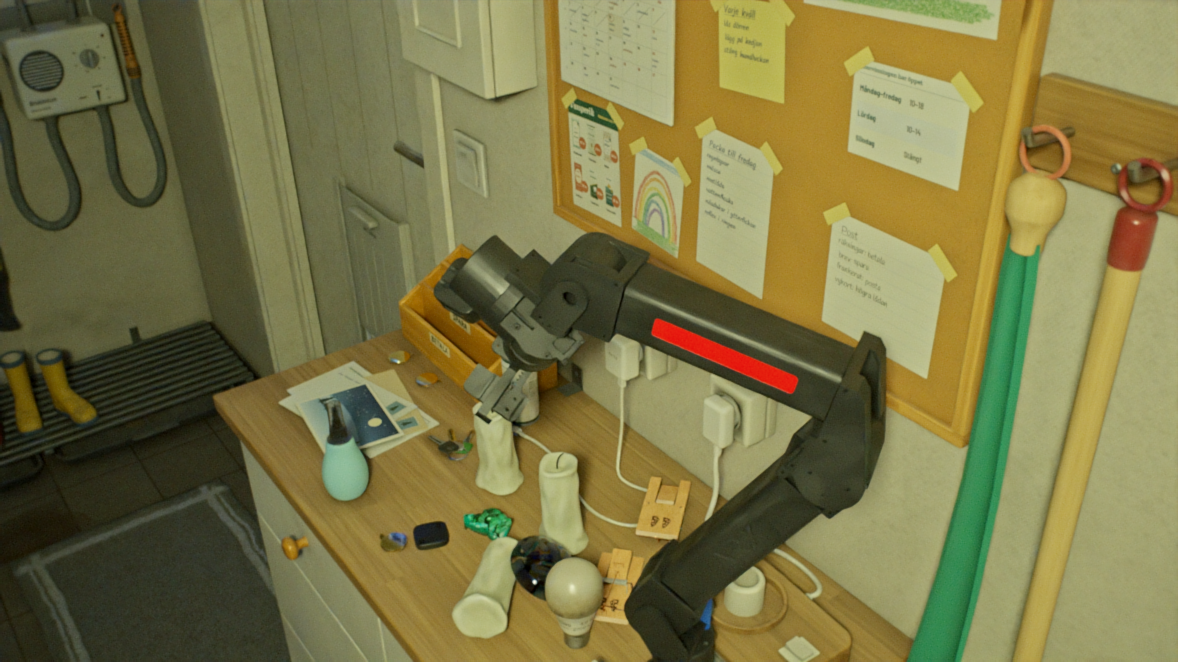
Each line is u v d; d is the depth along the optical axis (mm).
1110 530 907
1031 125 827
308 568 1520
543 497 1244
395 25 1931
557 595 1089
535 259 952
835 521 1196
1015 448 960
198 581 2473
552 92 1347
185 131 2875
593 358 1513
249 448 1486
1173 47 739
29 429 2786
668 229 1252
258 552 2548
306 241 2714
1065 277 864
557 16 1296
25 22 2641
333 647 1552
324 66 2256
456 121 1616
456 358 1550
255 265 2718
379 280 2344
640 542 1288
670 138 1196
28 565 2523
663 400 1401
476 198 1644
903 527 1111
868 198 989
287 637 1809
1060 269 865
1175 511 851
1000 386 900
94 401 2947
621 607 1190
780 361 854
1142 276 811
